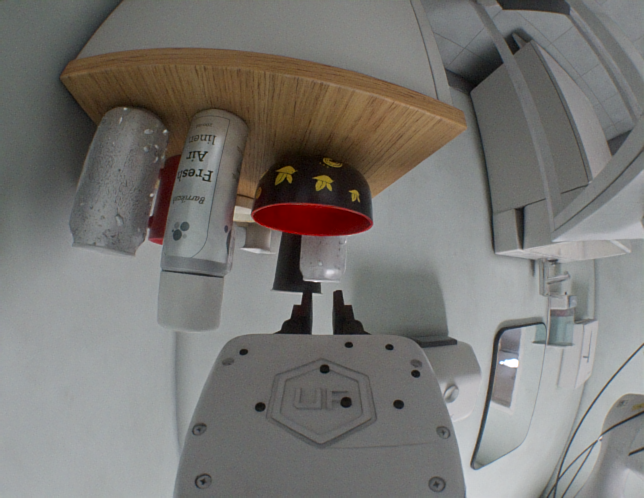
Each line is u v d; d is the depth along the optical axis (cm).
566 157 50.4
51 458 8.2
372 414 7.4
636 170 9.7
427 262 71.8
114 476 17.5
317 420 7.3
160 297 15.3
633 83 5.9
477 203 80.9
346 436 6.6
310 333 16.3
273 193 21.4
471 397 52.0
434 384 8.6
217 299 16.9
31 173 11.1
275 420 7.2
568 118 47.5
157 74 13.1
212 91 15.5
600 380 80.2
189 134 17.3
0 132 6.5
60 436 11.2
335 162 21.9
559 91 48.2
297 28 15.7
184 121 19.0
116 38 12.2
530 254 73.3
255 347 10.9
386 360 10.0
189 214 15.8
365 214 22.4
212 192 16.6
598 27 6.7
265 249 53.5
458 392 50.4
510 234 71.8
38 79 8.4
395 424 6.9
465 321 72.2
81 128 16.2
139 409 30.8
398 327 66.5
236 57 13.6
